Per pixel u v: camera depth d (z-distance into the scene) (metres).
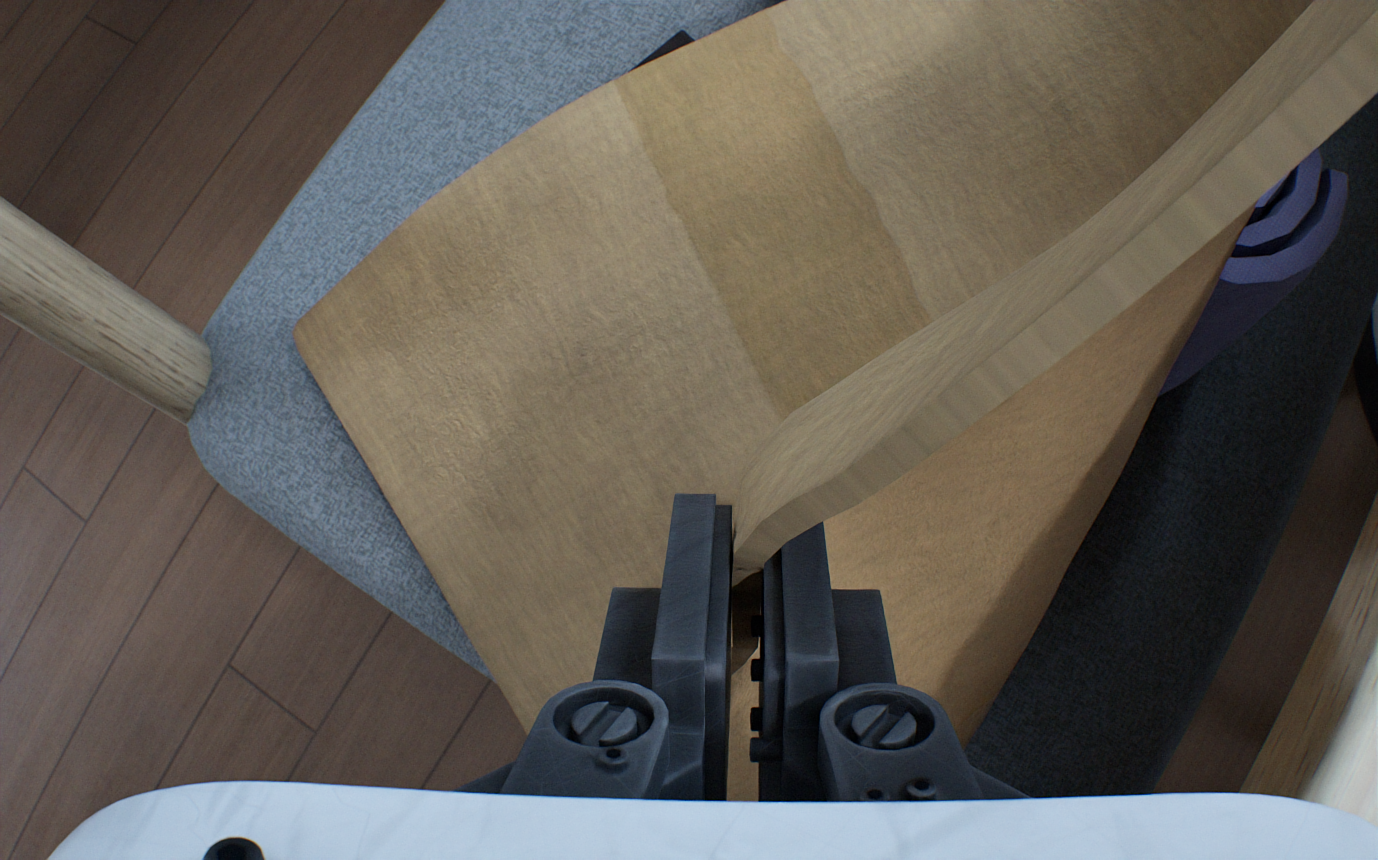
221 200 0.925
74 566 0.866
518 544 0.359
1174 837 0.066
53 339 0.338
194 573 0.856
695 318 0.305
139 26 0.979
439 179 0.419
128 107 0.958
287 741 0.822
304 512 0.402
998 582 0.219
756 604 0.139
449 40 0.437
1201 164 0.074
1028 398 0.190
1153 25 0.266
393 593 0.400
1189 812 0.068
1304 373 0.382
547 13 0.432
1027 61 0.283
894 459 0.102
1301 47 0.077
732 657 0.162
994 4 0.292
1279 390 0.380
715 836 0.069
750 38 0.308
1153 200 0.083
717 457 0.305
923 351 0.125
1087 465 0.216
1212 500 0.373
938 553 0.203
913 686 0.217
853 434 0.116
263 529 0.859
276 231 0.427
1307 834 0.065
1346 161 0.396
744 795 0.198
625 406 0.317
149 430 0.885
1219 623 0.368
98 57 0.976
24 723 0.840
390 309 0.353
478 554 0.370
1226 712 0.771
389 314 0.354
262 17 0.965
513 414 0.340
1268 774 0.129
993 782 0.102
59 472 0.885
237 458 0.408
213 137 0.940
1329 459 0.804
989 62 0.287
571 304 0.319
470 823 0.070
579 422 0.328
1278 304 0.385
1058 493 0.216
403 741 0.816
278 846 0.067
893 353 0.137
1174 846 0.065
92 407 0.894
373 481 0.398
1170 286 0.194
